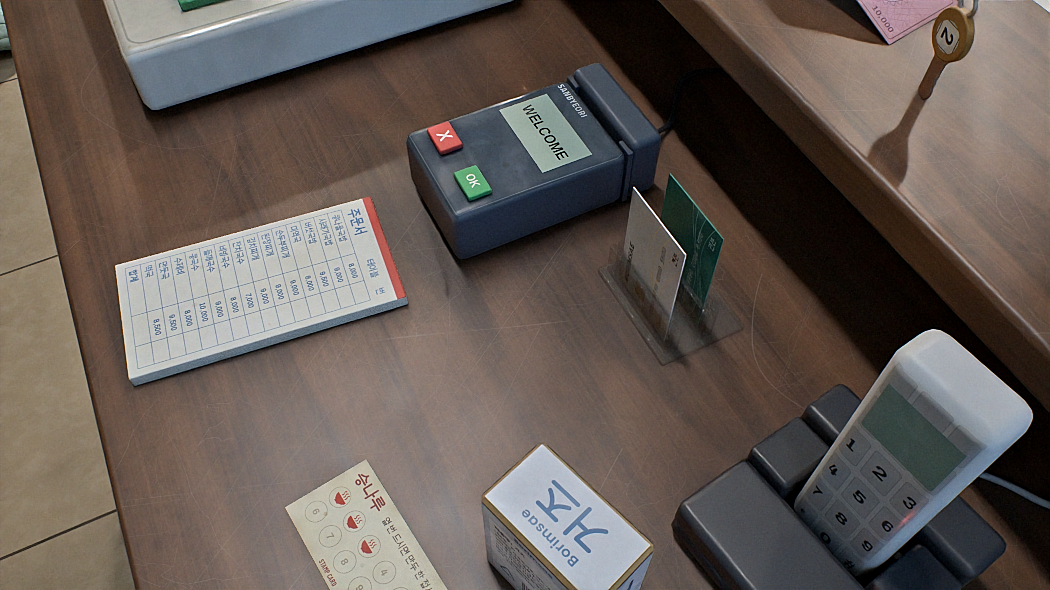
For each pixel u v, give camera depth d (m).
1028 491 0.467
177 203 0.592
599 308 0.541
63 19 0.709
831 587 0.405
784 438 0.443
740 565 0.411
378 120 0.639
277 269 0.548
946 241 0.407
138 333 0.519
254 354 0.521
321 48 0.656
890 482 0.357
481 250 0.554
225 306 0.531
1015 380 0.511
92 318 0.536
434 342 0.526
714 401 0.503
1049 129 0.450
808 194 0.597
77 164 0.613
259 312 0.528
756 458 0.439
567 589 0.360
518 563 0.397
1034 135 0.447
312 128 0.634
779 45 0.489
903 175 0.431
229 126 0.636
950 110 0.458
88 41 0.692
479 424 0.494
